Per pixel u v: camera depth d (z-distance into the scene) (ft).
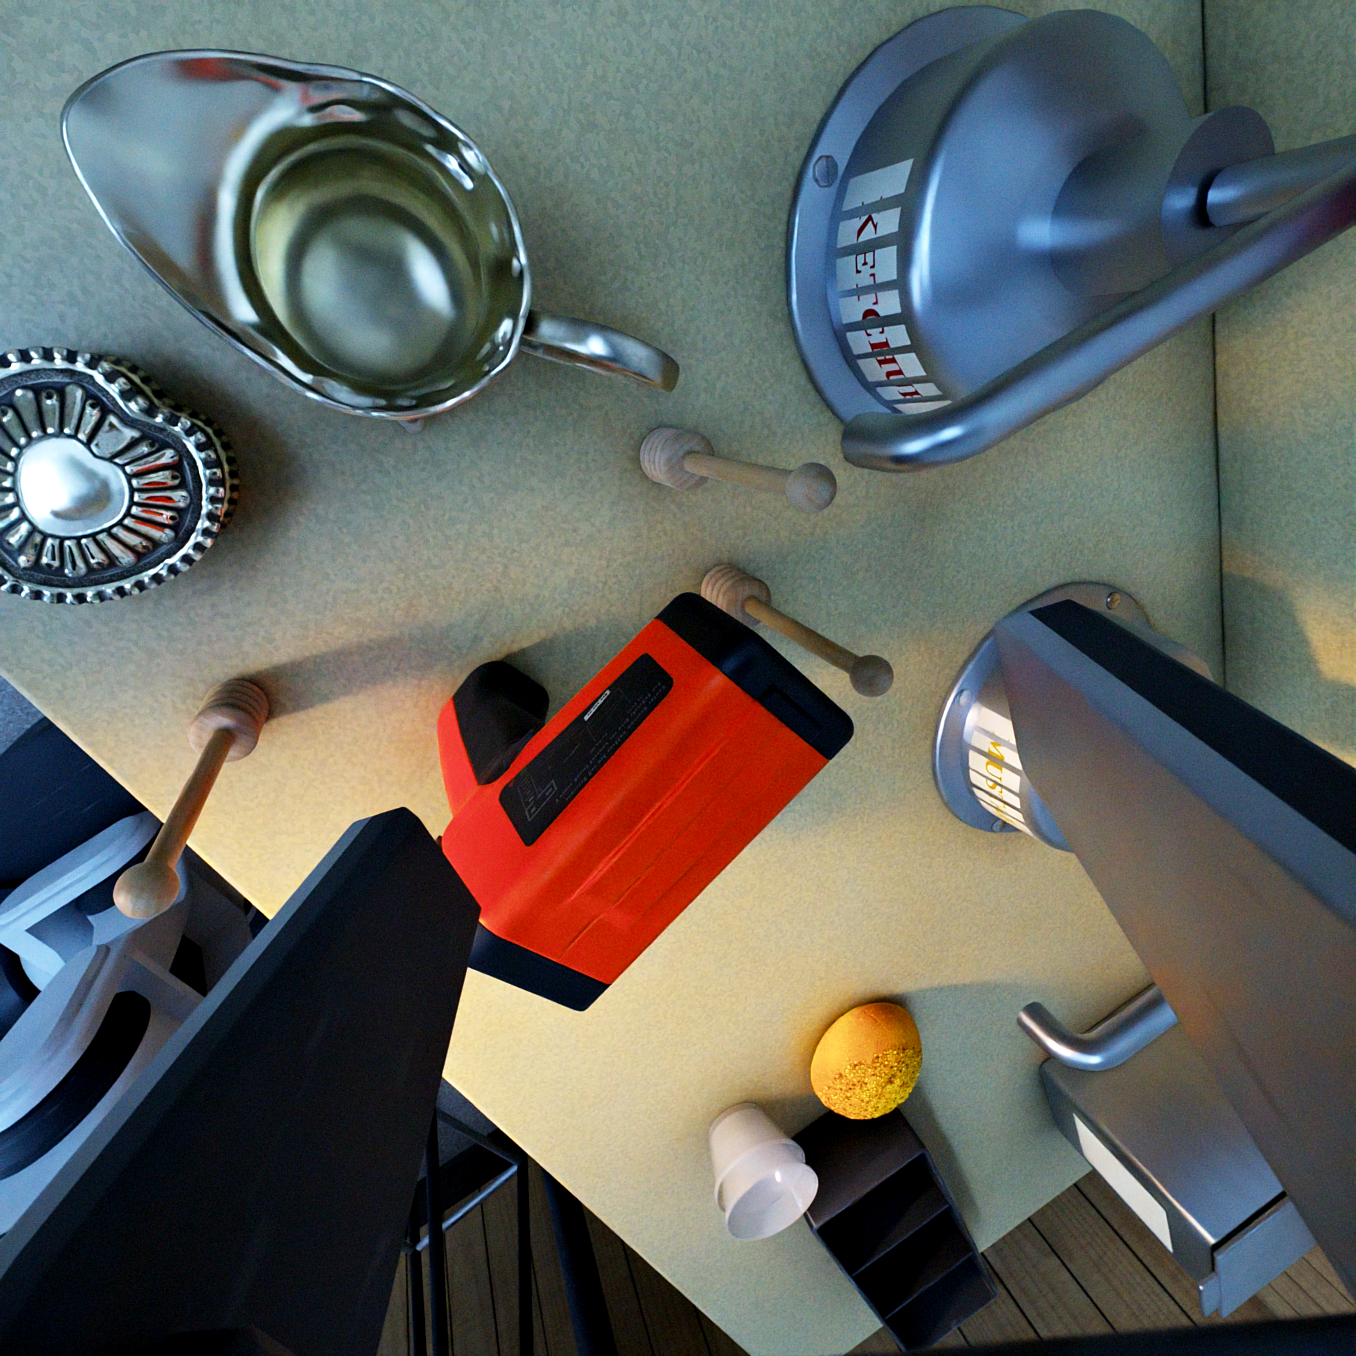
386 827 0.276
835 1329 1.917
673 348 0.836
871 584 1.053
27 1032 1.854
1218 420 1.148
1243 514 1.195
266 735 0.847
